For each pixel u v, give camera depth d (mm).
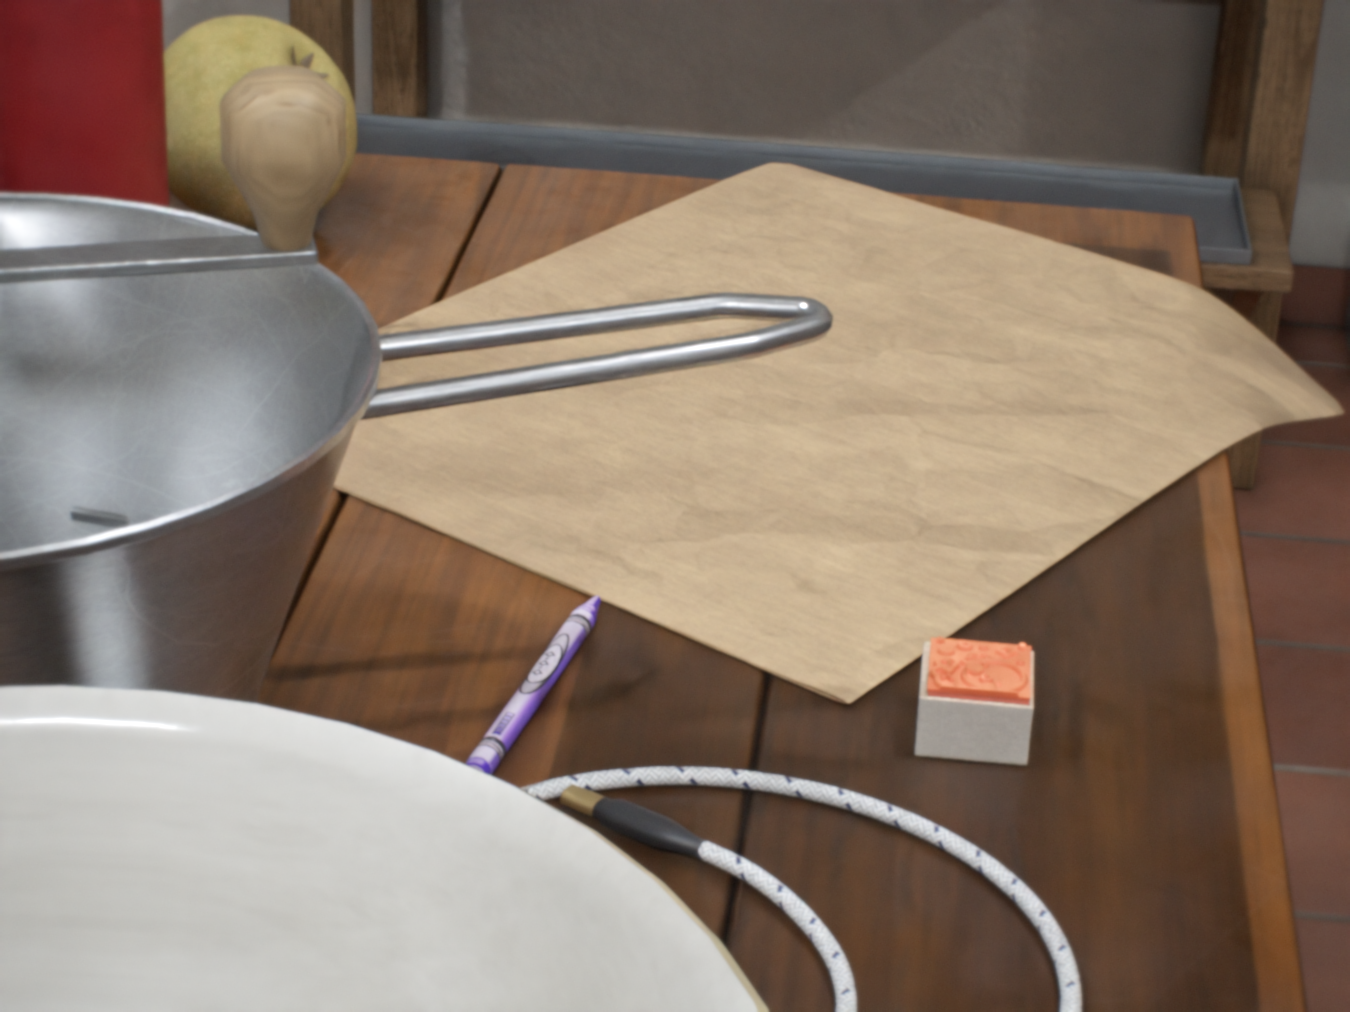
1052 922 672
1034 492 883
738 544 844
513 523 852
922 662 754
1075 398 947
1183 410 941
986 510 871
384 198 1093
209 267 668
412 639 791
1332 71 2856
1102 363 973
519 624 800
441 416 917
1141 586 834
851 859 702
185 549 611
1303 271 2954
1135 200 2437
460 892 499
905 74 2910
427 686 768
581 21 2924
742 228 1074
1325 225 2932
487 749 727
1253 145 2475
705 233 1068
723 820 715
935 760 744
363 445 896
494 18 2933
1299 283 2961
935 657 751
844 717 762
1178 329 1003
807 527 855
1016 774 740
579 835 485
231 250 672
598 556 835
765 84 2932
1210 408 944
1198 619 818
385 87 2916
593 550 838
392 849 506
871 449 905
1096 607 822
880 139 2946
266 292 739
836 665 782
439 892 502
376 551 836
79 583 598
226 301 748
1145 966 666
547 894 485
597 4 2913
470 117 2987
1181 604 825
